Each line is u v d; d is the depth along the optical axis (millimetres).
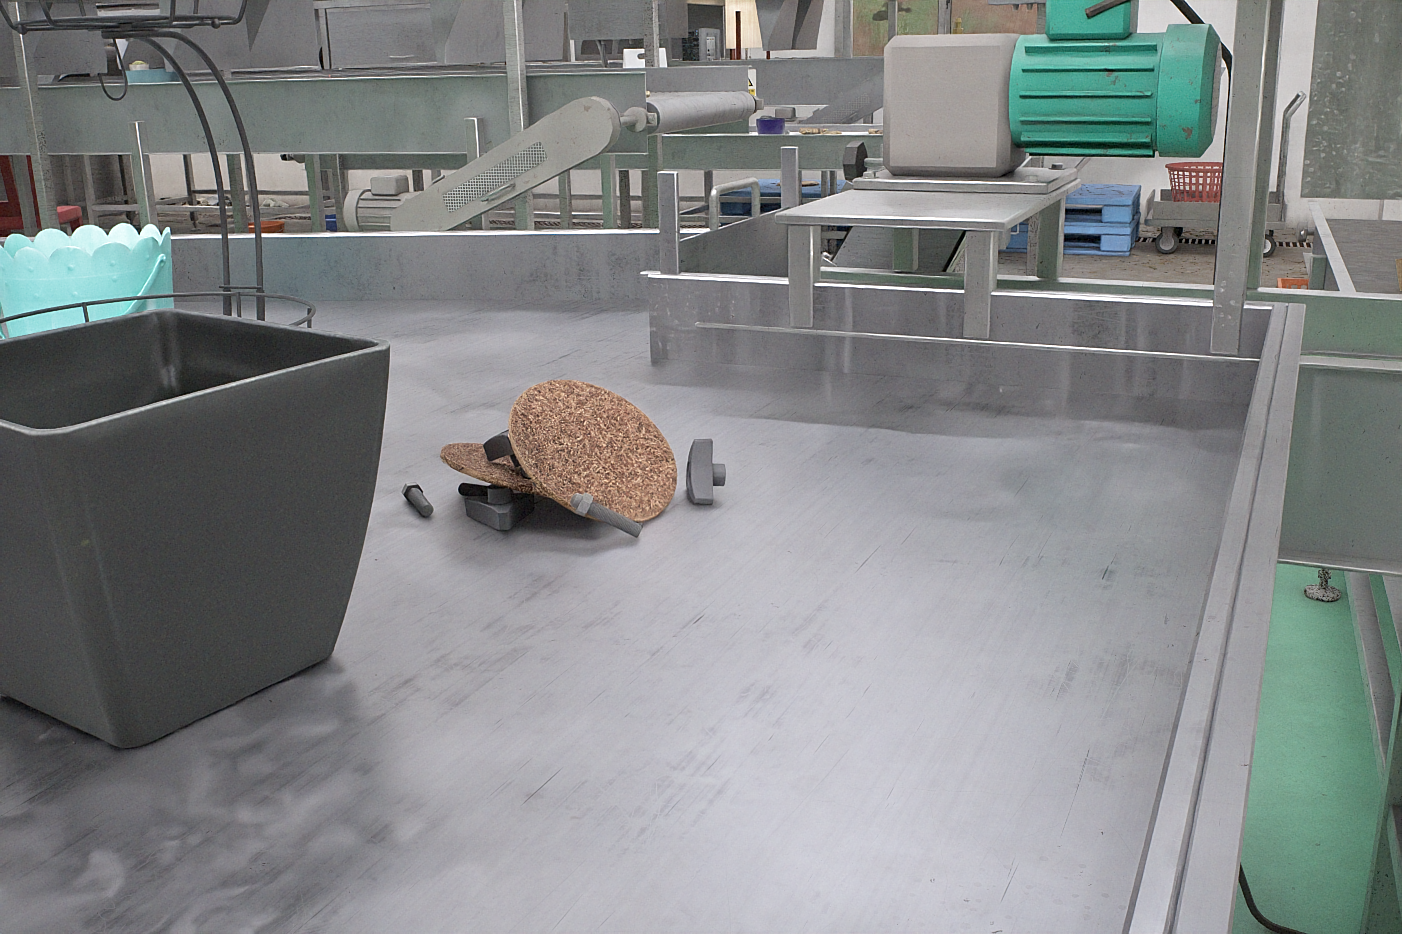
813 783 582
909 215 1250
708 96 4141
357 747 621
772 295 1317
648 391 1256
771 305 1320
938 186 1439
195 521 598
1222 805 400
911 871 518
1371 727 1708
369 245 1735
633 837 545
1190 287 1492
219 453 598
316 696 671
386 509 946
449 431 1138
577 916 496
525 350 1440
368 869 527
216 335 747
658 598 783
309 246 1744
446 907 502
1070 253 7254
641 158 5647
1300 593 2775
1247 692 469
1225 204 1128
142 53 8083
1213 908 352
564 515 926
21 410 704
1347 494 1178
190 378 767
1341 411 1161
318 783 591
